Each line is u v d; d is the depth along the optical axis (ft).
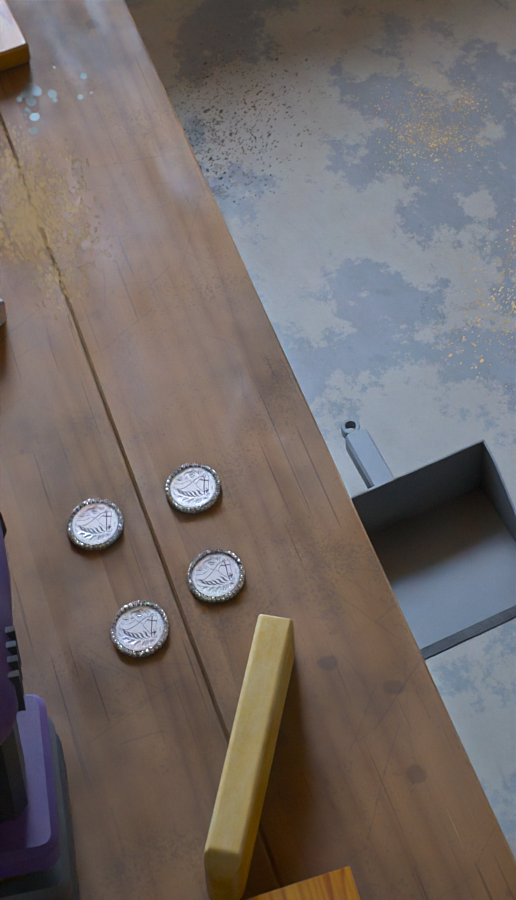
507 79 9.781
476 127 9.566
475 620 7.719
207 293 4.587
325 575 4.052
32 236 4.741
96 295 4.602
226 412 4.350
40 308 4.585
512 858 3.622
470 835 3.655
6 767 3.342
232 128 9.657
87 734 3.839
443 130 9.565
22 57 5.139
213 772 3.770
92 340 4.511
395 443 8.322
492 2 10.174
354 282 8.940
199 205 4.778
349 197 9.299
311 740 3.804
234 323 4.521
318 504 4.172
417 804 3.702
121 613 4.015
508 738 7.378
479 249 9.032
